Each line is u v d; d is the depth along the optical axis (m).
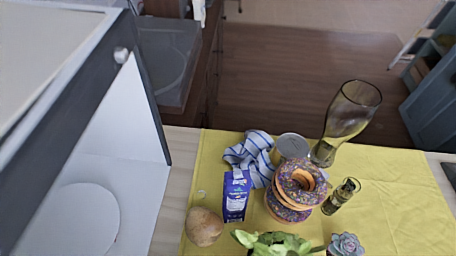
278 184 0.471
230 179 0.436
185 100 0.838
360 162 0.657
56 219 0.500
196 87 0.941
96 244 0.473
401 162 0.661
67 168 0.619
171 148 0.670
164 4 1.153
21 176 0.181
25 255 0.459
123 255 0.500
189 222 0.498
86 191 0.538
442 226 0.559
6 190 0.171
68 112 0.224
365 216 0.566
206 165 0.639
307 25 2.822
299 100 2.057
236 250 0.515
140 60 0.376
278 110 1.979
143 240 0.519
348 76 2.271
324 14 2.995
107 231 0.488
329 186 0.567
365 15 3.003
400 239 0.538
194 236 0.485
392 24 2.880
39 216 0.503
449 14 1.821
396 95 2.127
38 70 0.233
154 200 0.574
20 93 0.213
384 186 0.615
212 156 0.656
